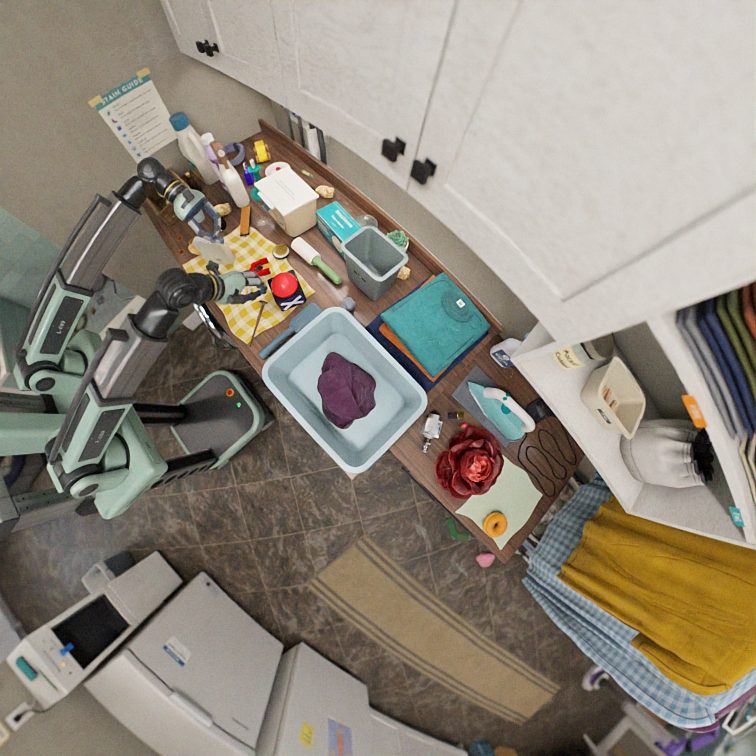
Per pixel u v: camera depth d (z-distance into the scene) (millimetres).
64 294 394
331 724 826
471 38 139
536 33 110
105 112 434
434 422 813
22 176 354
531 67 135
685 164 105
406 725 1222
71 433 352
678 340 207
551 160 189
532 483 849
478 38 136
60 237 589
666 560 332
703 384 203
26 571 1012
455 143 243
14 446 323
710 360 187
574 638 406
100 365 357
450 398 873
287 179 716
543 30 105
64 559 1147
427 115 236
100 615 729
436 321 709
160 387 1573
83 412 350
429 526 1626
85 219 362
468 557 1607
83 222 362
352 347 775
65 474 355
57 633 484
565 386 493
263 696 844
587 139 150
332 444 627
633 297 207
